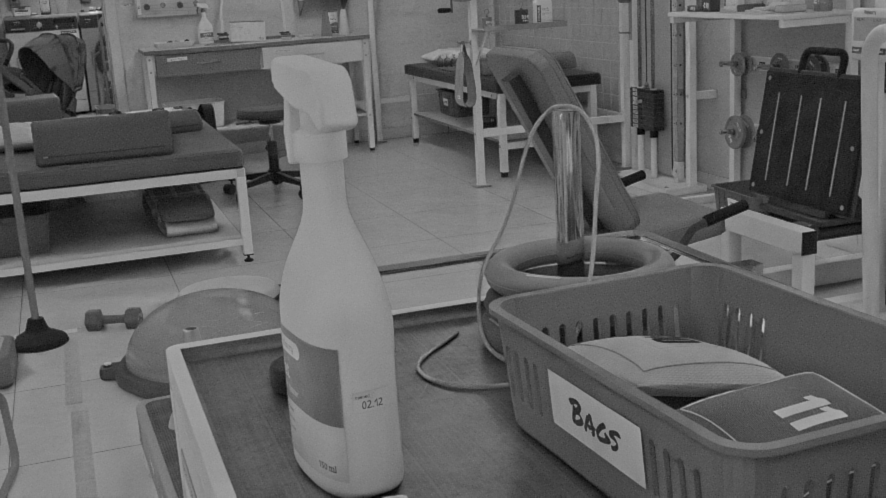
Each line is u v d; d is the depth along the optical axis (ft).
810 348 2.460
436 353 3.133
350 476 2.255
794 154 12.025
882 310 11.240
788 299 2.519
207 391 2.945
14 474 9.168
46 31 35.898
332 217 2.243
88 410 10.611
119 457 9.497
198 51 23.634
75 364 11.946
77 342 12.697
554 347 2.239
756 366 2.394
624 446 2.077
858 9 10.691
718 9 16.394
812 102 11.775
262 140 26.146
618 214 10.568
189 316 11.008
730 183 17.169
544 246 3.336
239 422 2.723
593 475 2.247
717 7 16.383
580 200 3.081
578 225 3.090
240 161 15.576
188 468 2.977
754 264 11.884
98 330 13.078
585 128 10.256
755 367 2.391
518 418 2.560
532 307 2.611
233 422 2.725
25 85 22.409
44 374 11.695
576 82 21.132
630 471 2.078
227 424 2.715
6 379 11.337
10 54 22.240
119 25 24.542
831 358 2.400
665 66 19.214
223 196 20.983
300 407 2.341
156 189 17.821
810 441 1.747
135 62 24.820
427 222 17.763
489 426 2.611
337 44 24.625
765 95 12.544
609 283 2.683
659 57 19.363
